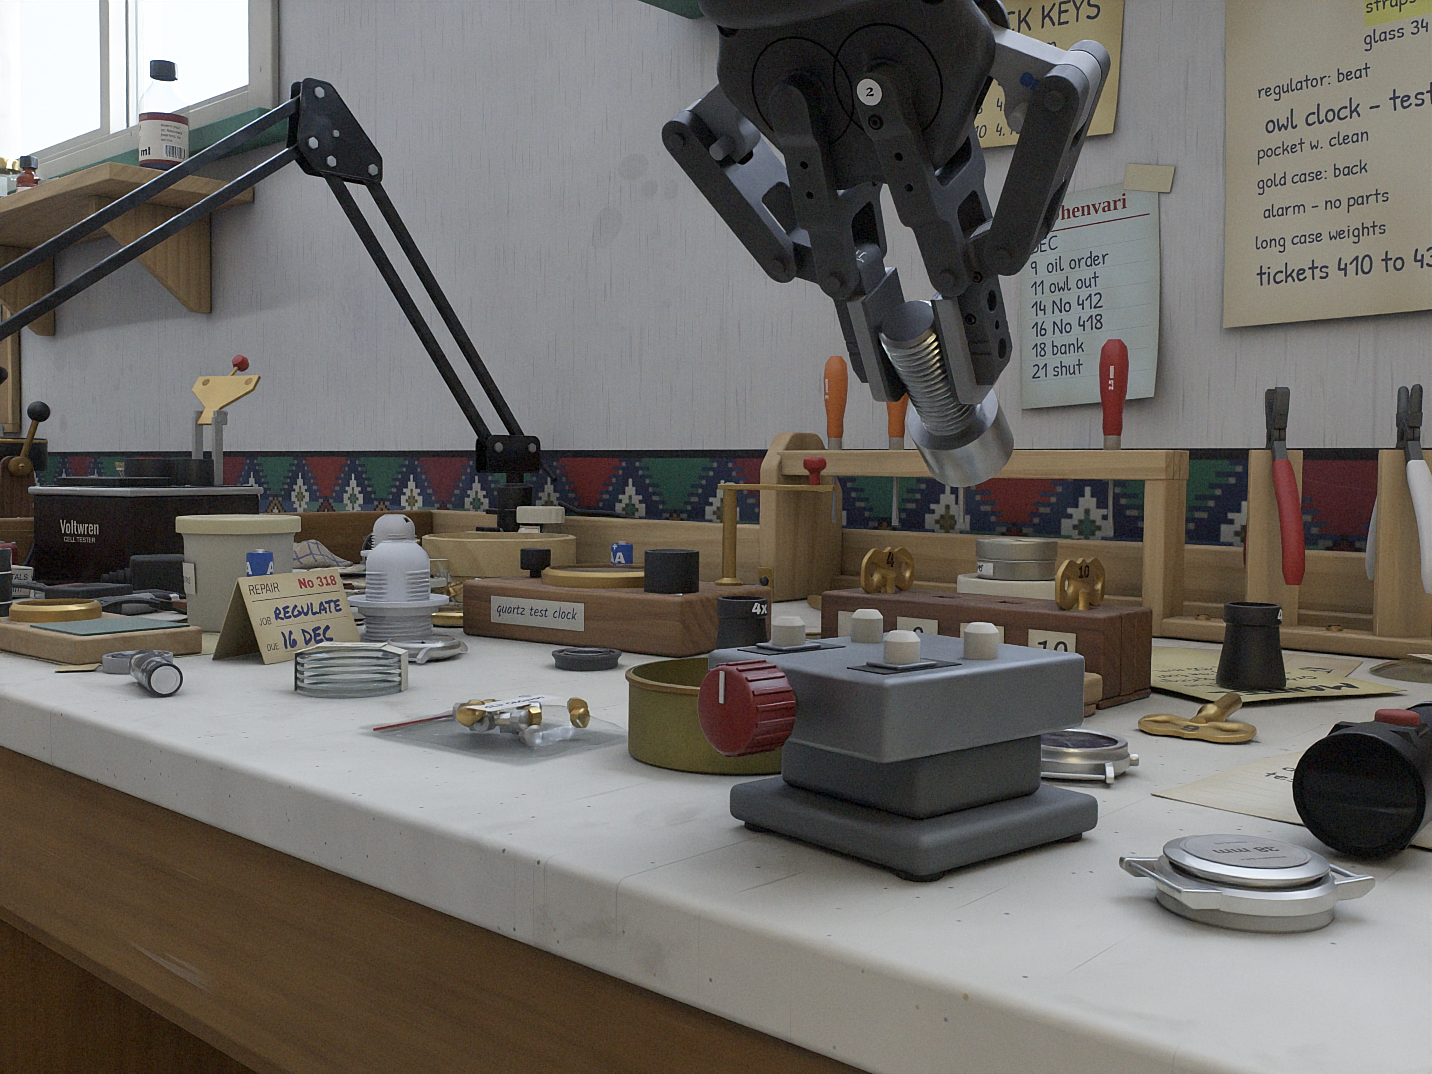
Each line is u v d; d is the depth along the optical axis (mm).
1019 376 983
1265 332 864
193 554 784
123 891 524
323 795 411
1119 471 818
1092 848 355
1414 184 801
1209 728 503
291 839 423
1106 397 832
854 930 290
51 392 2127
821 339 1103
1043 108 339
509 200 1363
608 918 326
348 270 1559
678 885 320
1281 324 857
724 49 378
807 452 979
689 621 705
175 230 1033
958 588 780
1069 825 355
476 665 671
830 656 352
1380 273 812
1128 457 814
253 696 574
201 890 481
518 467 1284
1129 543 900
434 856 373
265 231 1680
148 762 488
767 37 368
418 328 1201
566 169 1304
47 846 572
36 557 1061
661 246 1222
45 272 2094
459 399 1239
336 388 1583
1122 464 817
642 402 1244
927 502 1039
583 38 1283
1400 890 321
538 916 344
